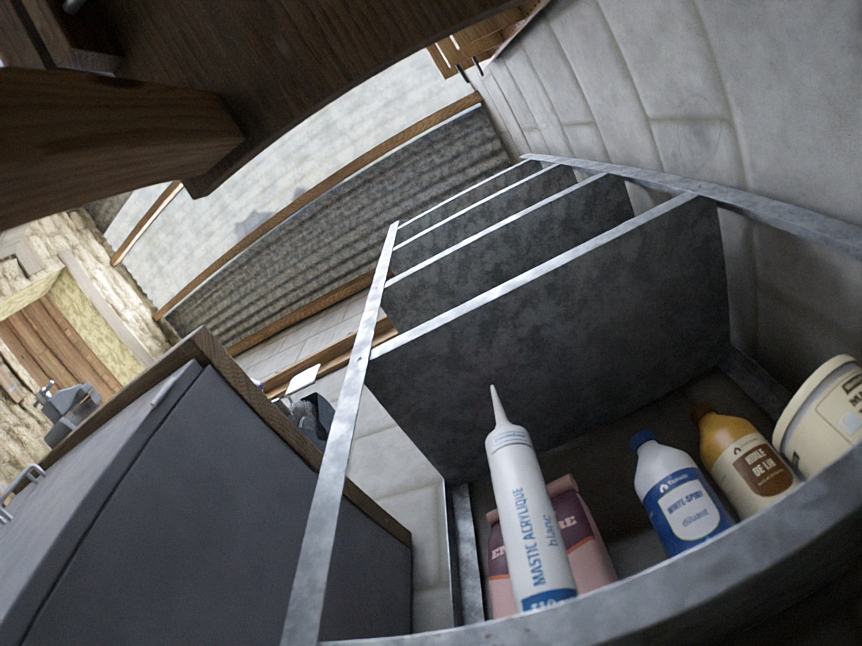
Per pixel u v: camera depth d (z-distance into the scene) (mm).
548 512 274
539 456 633
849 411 160
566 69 658
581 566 316
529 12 554
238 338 2700
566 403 563
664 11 307
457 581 486
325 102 348
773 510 121
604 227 701
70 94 136
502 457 336
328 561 249
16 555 178
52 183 139
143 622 178
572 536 353
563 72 679
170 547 238
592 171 787
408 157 1810
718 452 340
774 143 272
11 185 108
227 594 259
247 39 295
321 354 1484
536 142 1169
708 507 288
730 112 319
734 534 127
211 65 305
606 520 464
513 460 326
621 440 561
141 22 268
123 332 2254
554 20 566
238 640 237
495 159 1753
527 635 146
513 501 289
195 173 334
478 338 503
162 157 234
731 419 353
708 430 373
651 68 409
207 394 369
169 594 212
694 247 434
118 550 196
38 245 1742
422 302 784
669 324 494
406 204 1957
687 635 153
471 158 1761
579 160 813
